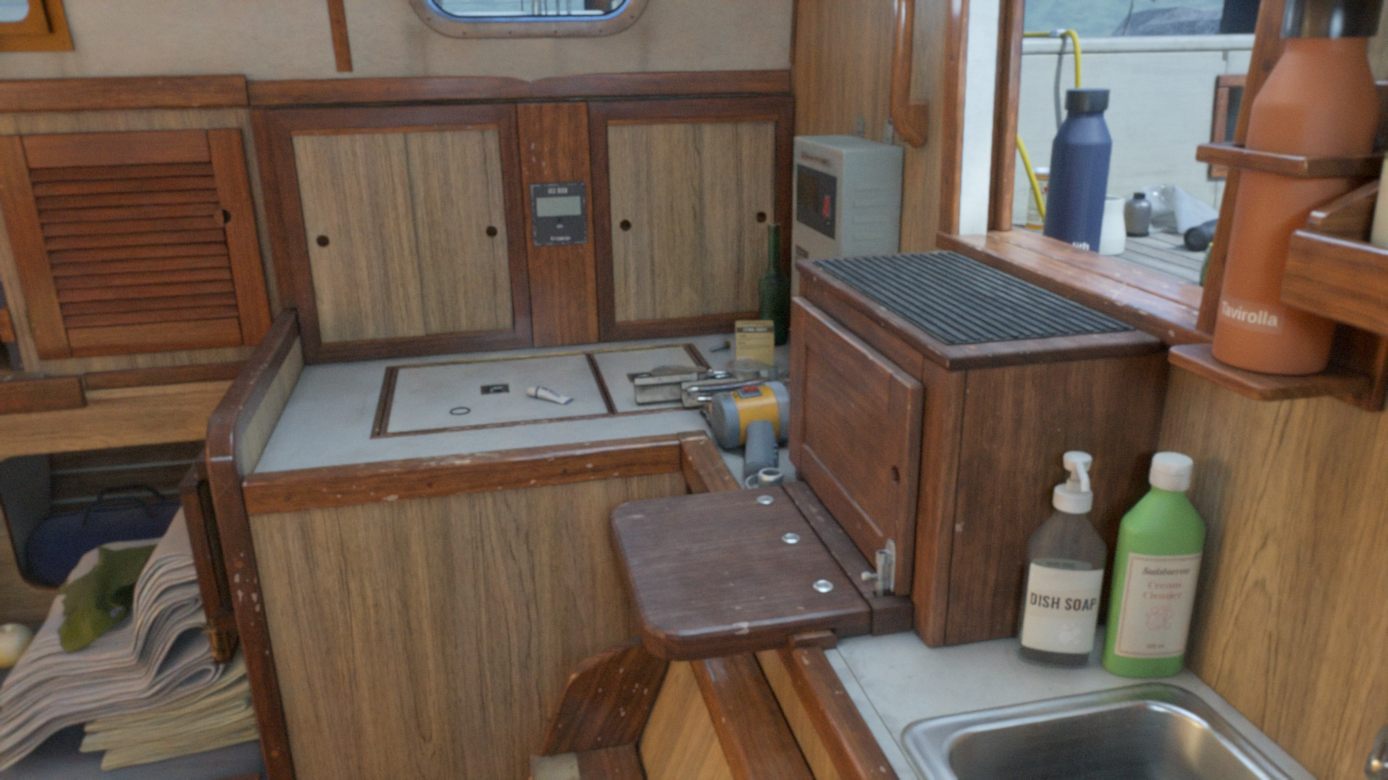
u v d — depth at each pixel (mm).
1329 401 808
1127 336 980
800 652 1026
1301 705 864
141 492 2394
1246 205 744
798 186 1754
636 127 1999
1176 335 956
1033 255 1262
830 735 928
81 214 1920
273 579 1487
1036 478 999
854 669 1010
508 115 1934
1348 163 681
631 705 1373
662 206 2062
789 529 1226
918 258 1325
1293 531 856
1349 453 793
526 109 1937
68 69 1819
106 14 1792
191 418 2012
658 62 2019
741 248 2138
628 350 2069
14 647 1867
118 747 1631
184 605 1641
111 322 1990
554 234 2021
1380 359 746
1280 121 708
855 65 1719
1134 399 993
